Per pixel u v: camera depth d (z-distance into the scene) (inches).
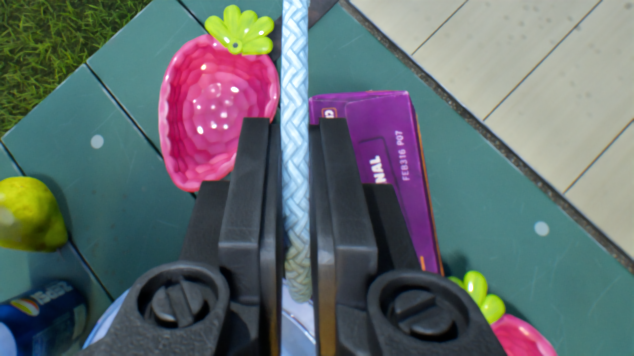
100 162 21.93
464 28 41.68
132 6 47.89
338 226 2.70
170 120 20.19
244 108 21.14
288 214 3.86
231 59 20.85
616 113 38.29
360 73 21.41
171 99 20.40
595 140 37.98
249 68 20.61
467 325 2.29
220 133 21.03
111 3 48.29
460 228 19.25
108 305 20.27
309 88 21.54
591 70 39.39
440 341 2.21
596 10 40.59
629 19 40.04
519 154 38.49
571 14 40.78
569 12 40.84
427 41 41.81
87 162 22.02
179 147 20.17
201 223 3.28
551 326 17.97
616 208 36.56
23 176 22.32
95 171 21.86
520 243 18.83
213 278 2.52
